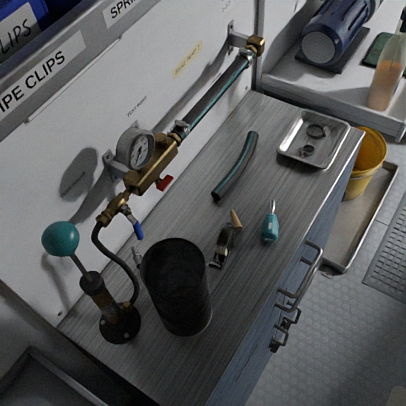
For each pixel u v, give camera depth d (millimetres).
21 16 271
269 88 1190
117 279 875
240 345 784
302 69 1211
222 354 776
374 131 1856
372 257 1805
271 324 1088
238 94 1097
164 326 804
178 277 810
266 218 893
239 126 1082
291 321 1278
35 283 714
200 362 772
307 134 1037
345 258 1799
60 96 584
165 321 752
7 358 769
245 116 1100
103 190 767
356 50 1209
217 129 1083
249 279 852
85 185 716
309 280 986
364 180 1821
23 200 608
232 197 964
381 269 1766
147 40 692
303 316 1690
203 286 672
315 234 1065
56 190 659
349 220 1898
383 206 1937
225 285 849
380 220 1899
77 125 637
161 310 702
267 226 877
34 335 811
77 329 824
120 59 656
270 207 920
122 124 731
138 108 751
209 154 1039
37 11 280
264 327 985
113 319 765
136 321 816
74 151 656
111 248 880
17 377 797
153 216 953
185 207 959
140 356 786
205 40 845
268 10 1033
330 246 1835
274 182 978
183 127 771
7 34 268
